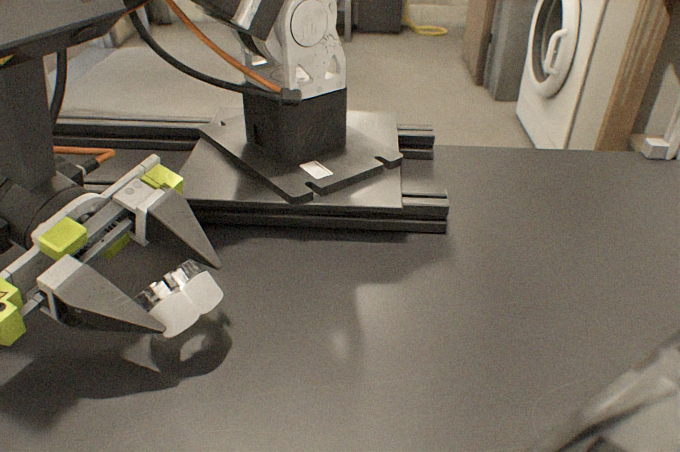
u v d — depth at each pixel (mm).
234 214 485
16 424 317
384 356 363
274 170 482
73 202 339
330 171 482
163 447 306
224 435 312
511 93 2743
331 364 357
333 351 366
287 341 373
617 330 385
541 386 343
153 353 363
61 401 331
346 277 431
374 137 562
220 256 452
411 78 3042
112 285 320
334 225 484
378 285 423
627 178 569
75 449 304
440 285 424
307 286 421
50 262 346
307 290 418
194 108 2654
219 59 3297
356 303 406
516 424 320
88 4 302
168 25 3948
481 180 563
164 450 304
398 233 482
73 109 2631
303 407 329
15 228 338
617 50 1782
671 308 404
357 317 394
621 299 412
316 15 434
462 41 3665
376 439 311
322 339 375
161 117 615
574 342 375
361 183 482
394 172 500
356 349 368
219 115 606
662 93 1857
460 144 2345
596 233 484
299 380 346
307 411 326
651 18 1606
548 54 1915
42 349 366
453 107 2692
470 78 3050
